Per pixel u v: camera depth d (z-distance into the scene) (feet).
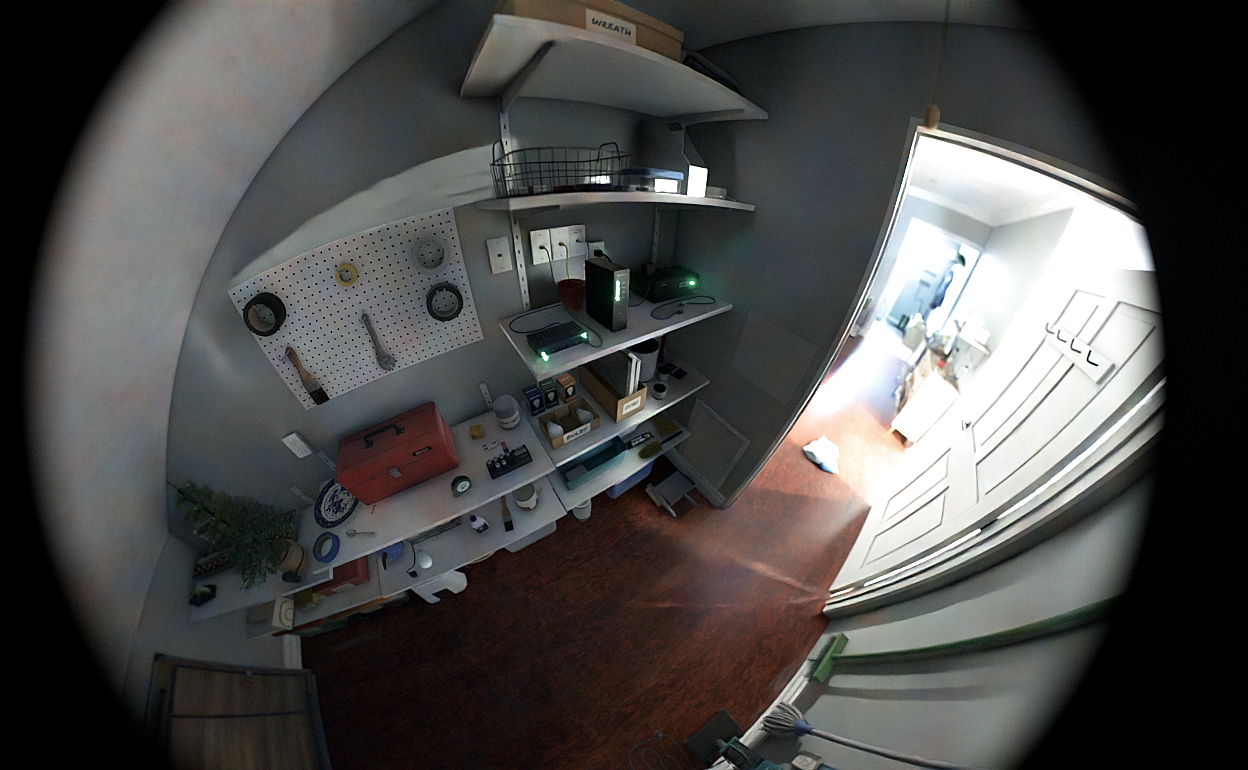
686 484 5.641
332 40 0.526
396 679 2.447
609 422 3.598
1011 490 0.892
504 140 1.913
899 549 2.395
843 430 6.455
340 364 2.139
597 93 1.754
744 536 4.597
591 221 2.958
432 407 2.876
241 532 1.321
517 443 3.257
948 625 0.911
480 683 2.694
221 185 0.621
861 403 7.291
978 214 3.943
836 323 2.266
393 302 2.197
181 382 1.004
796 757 1.042
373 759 1.279
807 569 3.825
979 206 3.508
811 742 1.132
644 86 1.552
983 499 1.255
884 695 0.986
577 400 3.651
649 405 3.830
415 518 2.411
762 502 5.125
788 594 3.551
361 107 1.121
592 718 2.384
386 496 2.532
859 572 2.935
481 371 3.317
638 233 3.409
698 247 3.529
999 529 0.873
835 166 1.585
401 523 2.345
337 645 2.567
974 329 3.192
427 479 2.769
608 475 4.504
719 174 2.701
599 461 4.719
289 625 1.849
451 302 2.558
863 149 1.285
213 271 0.964
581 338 2.519
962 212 4.573
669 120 2.405
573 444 3.325
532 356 2.413
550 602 3.865
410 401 2.934
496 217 2.374
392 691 2.270
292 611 2.038
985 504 1.187
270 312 1.458
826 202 1.841
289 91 0.597
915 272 10.740
